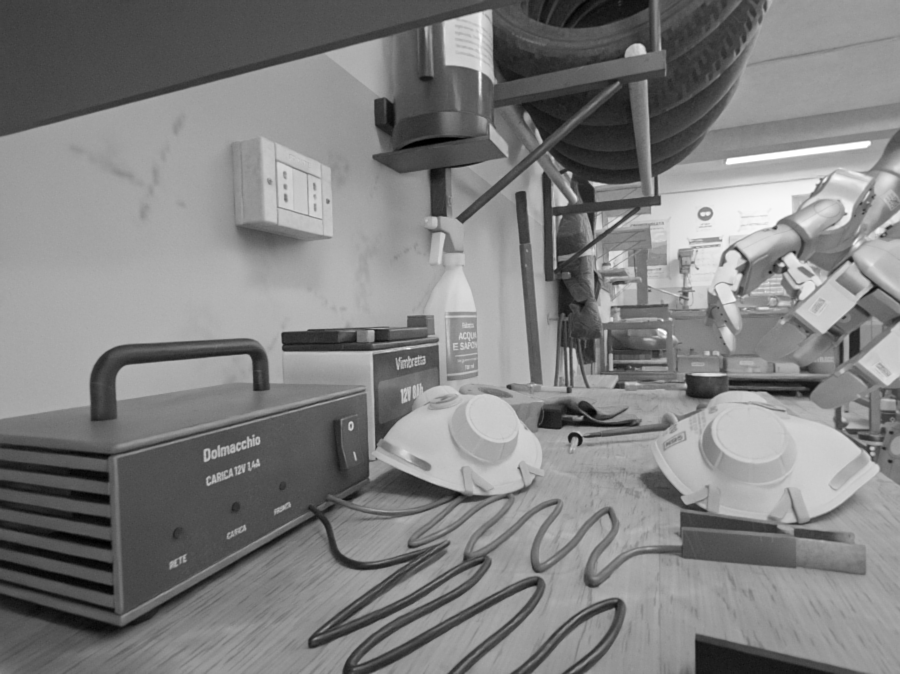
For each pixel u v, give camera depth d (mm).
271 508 253
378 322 772
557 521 282
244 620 195
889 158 730
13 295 335
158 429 205
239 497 234
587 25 1680
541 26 965
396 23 51
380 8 52
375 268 766
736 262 601
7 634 190
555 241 2140
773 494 276
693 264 6080
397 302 829
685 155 1609
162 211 437
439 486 348
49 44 70
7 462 243
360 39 54
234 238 511
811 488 276
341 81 691
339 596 210
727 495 283
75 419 235
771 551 225
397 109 732
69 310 366
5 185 332
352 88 716
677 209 6127
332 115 670
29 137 345
